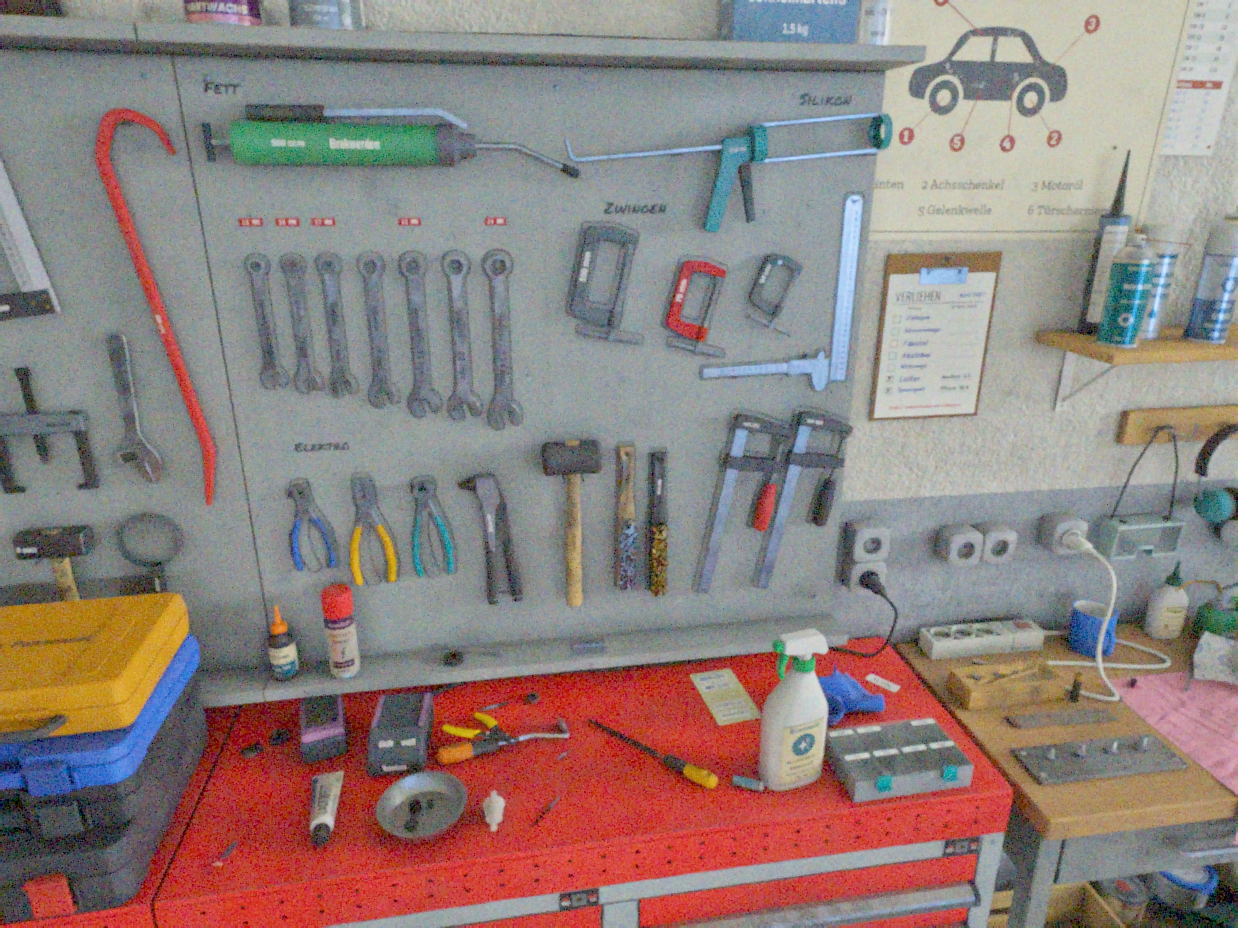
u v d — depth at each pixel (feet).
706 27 4.128
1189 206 4.913
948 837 4.239
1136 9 4.459
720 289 4.484
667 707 4.812
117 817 3.527
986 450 5.239
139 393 4.159
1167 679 5.218
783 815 4.020
